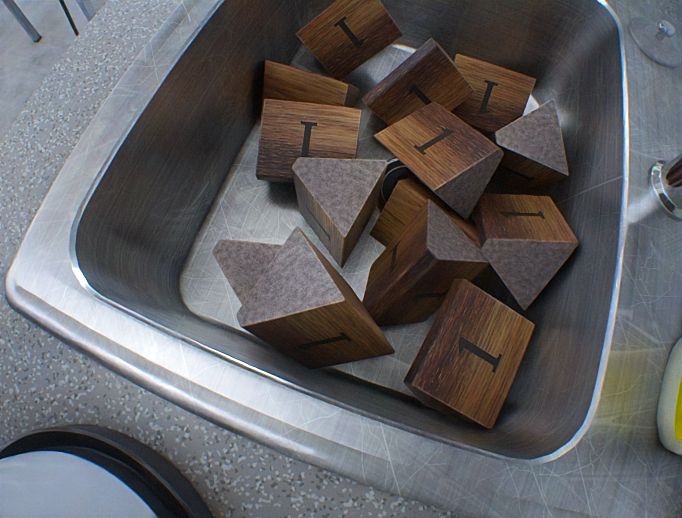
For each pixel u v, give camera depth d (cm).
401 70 37.8
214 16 30.4
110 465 17.5
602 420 20.5
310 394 21.3
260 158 38.9
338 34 41.4
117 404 20.9
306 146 38.3
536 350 30.5
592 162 31.2
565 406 23.5
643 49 29.6
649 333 22.1
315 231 41.2
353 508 19.5
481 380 29.5
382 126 46.2
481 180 35.1
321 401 21.1
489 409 28.9
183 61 29.2
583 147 33.6
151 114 28.1
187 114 32.6
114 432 19.9
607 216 26.6
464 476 19.8
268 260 30.9
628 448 19.9
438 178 33.2
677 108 27.9
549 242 29.5
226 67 35.5
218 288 40.4
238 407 20.8
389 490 19.6
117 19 30.2
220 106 37.3
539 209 34.6
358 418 20.8
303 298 24.9
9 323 22.1
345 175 33.1
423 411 32.3
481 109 43.7
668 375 20.4
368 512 19.5
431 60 36.7
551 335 29.1
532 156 34.3
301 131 38.1
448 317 30.7
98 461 17.3
